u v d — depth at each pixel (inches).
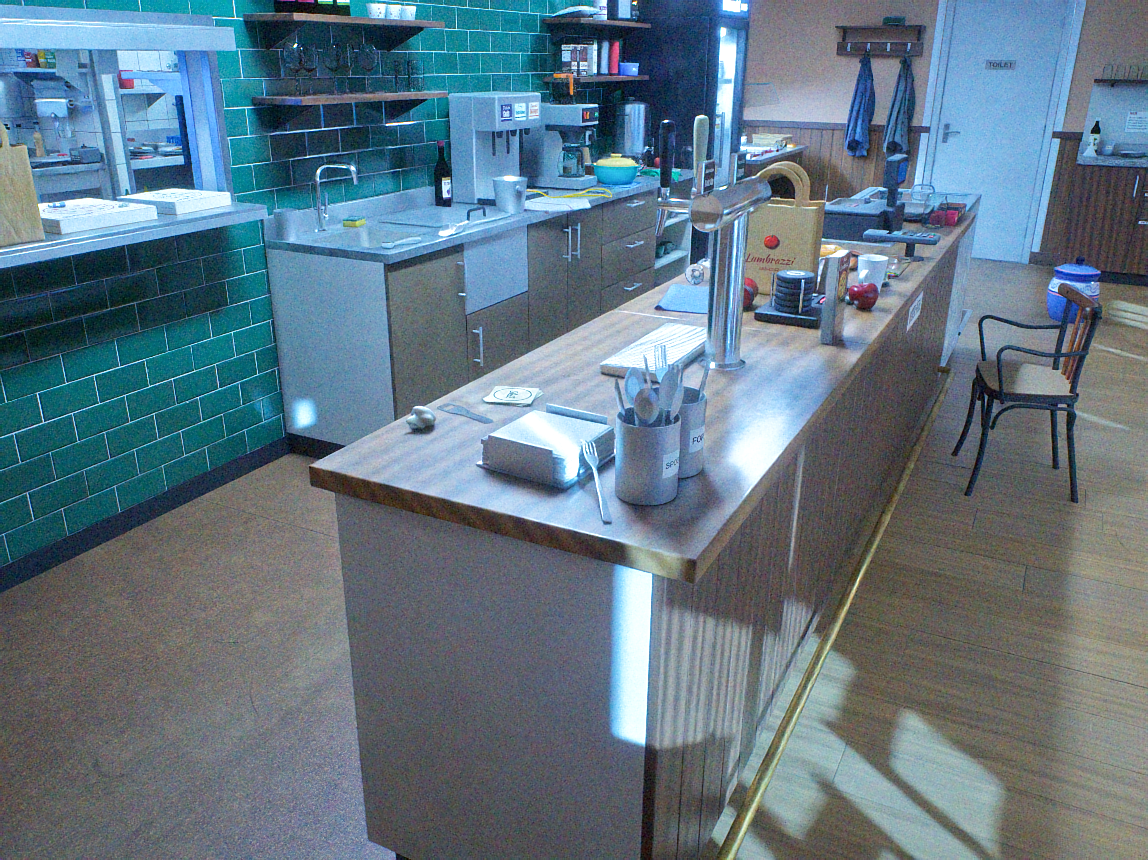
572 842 64.35
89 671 101.65
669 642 56.50
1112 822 82.73
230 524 133.65
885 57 308.93
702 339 88.90
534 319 176.81
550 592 57.96
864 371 102.82
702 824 72.29
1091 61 283.95
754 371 82.98
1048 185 299.10
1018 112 297.31
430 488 60.00
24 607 113.24
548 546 56.11
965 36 297.10
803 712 96.29
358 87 157.05
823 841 80.45
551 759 62.65
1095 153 281.02
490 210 173.28
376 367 142.35
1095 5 279.03
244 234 140.75
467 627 62.19
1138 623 112.08
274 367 151.11
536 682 60.98
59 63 122.84
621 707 58.39
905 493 145.11
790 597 87.79
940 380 196.41
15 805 83.49
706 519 56.30
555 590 57.72
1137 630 110.70
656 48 236.47
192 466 139.65
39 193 230.88
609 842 62.73
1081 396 187.79
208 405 140.34
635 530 54.91
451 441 67.33
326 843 79.77
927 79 305.47
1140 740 92.76
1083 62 284.94
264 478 148.23
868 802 84.71
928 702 97.96
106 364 123.77
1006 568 123.95
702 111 236.39
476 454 65.18
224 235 137.43
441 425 70.23
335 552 126.39
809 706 97.19
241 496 142.13
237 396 145.13
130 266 124.44
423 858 72.48
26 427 115.46
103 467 126.11
